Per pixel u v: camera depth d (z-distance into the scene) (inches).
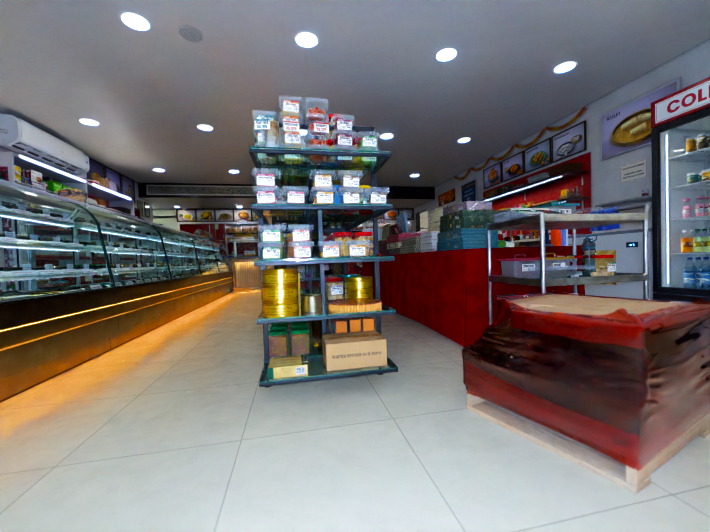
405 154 234.72
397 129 188.97
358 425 50.45
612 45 118.89
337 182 98.22
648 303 48.44
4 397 65.10
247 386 68.19
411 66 127.51
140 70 123.95
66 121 164.13
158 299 136.97
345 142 64.92
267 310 58.33
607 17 104.60
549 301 53.78
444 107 163.34
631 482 34.48
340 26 104.43
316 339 86.16
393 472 39.04
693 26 110.25
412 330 115.85
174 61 119.24
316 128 59.11
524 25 106.91
